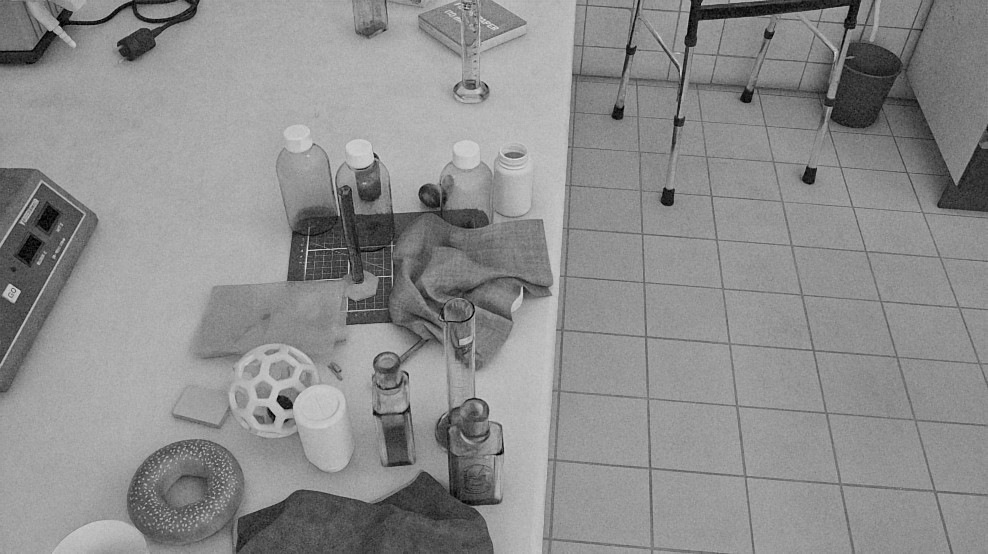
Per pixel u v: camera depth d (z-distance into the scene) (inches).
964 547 66.19
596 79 112.74
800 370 78.76
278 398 31.76
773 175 98.99
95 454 31.13
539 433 32.05
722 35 106.86
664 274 87.40
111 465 30.81
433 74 49.23
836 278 87.24
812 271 87.92
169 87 48.18
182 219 40.28
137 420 32.23
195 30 52.69
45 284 35.58
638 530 67.34
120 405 32.70
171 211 40.68
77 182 42.18
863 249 90.32
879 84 100.27
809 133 104.94
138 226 39.92
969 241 91.42
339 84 48.44
